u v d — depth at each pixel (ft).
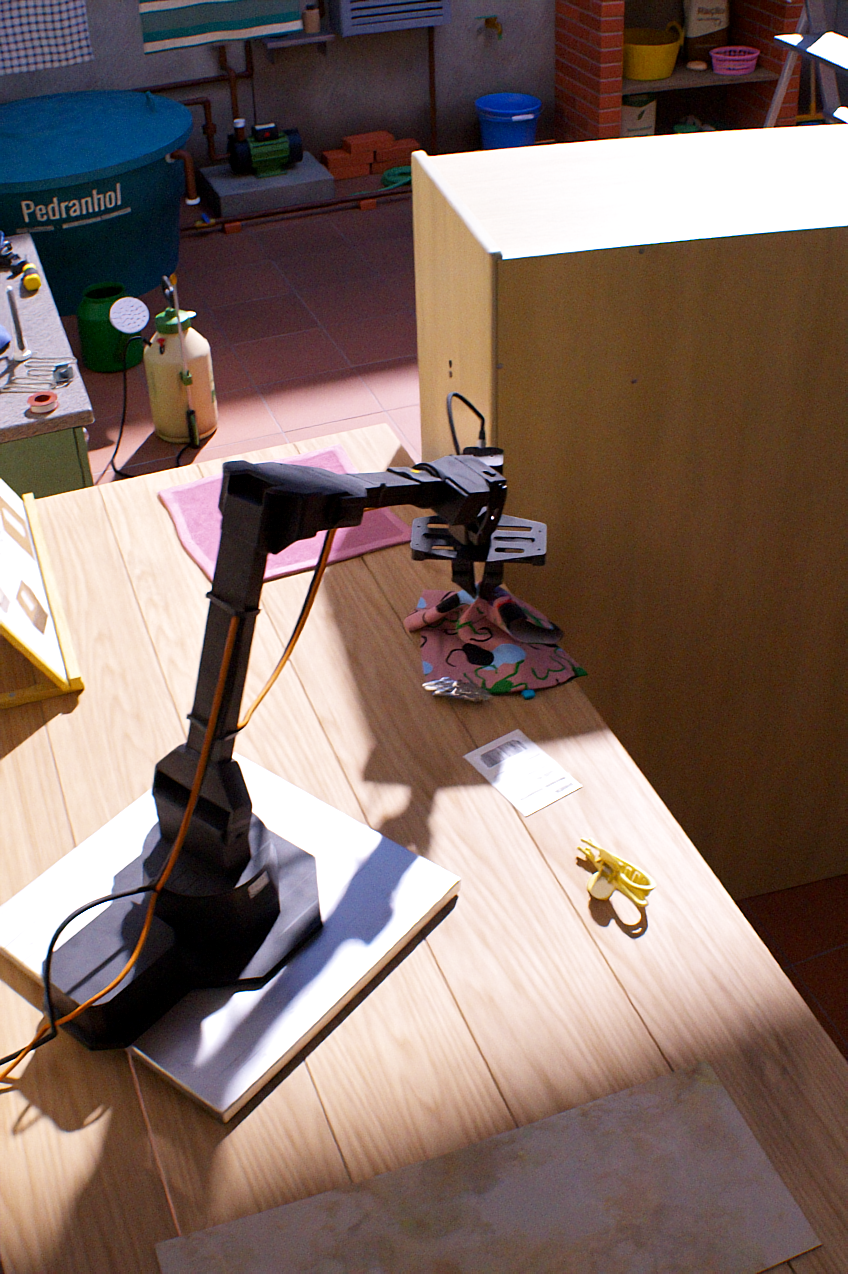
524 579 6.159
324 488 3.880
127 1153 3.725
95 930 4.079
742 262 5.449
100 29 15.992
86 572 6.007
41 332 8.389
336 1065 3.954
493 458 5.103
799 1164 3.602
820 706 7.105
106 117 14.587
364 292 14.916
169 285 11.701
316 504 3.781
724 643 6.673
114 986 3.860
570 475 5.883
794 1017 4.006
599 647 6.501
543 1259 3.419
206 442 12.434
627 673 6.641
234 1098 3.793
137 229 14.559
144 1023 3.976
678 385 5.733
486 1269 3.404
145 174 14.177
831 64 11.346
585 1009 4.078
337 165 17.728
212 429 12.489
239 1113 3.829
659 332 5.561
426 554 5.073
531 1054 3.957
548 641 5.466
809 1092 3.789
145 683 5.386
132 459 12.249
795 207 5.611
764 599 6.562
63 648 5.423
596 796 4.801
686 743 7.029
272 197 16.747
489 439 5.693
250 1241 3.491
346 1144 3.737
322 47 16.737
